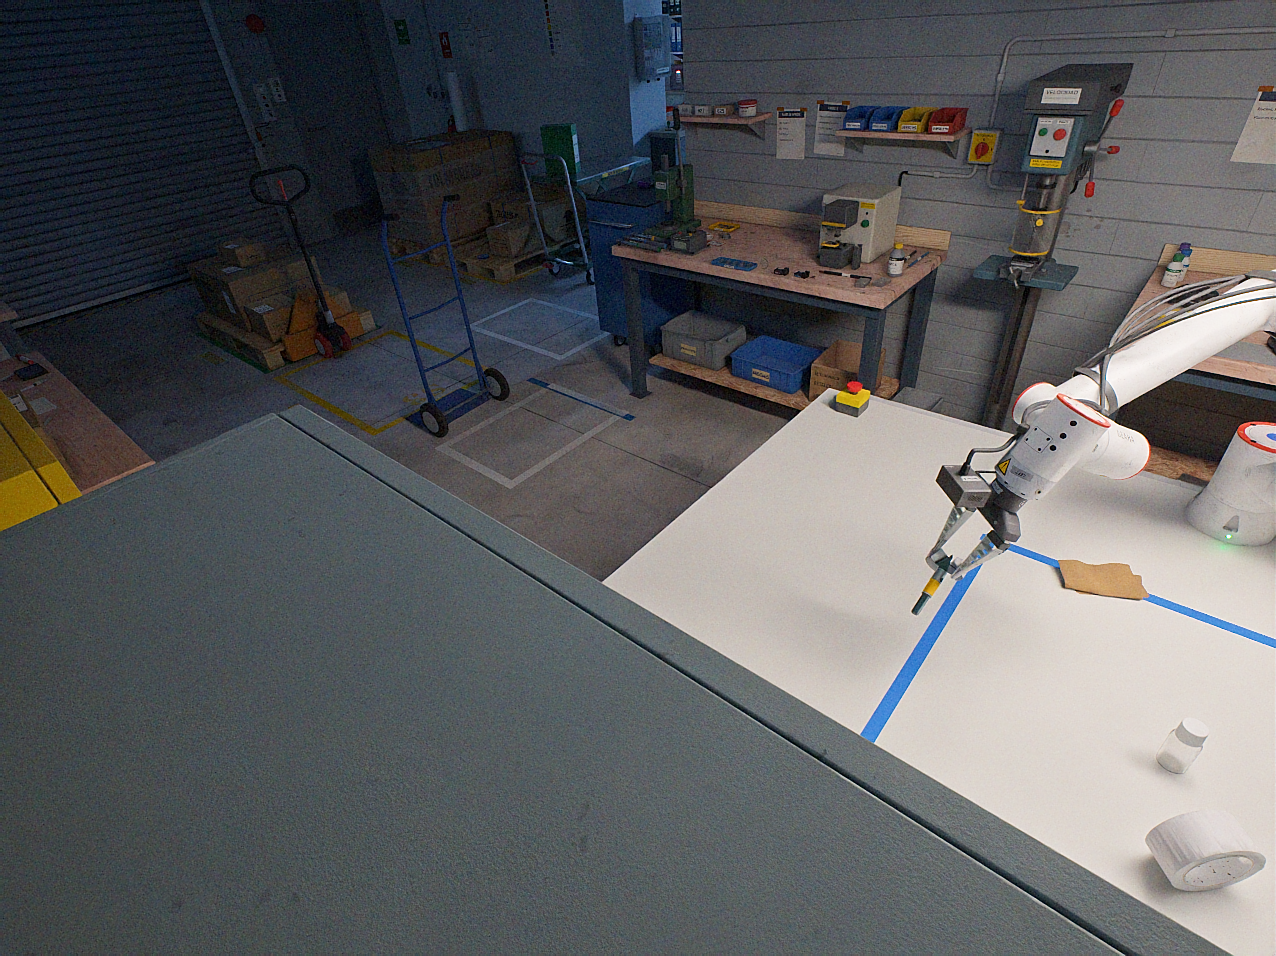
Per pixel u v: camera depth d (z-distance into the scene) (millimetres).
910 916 201
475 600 323
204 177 6068
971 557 1040
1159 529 1392
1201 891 852
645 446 3336
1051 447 936
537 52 5720
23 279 5375
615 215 3689
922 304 2975
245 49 5996
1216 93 2122
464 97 6585
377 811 240
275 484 420
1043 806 952
